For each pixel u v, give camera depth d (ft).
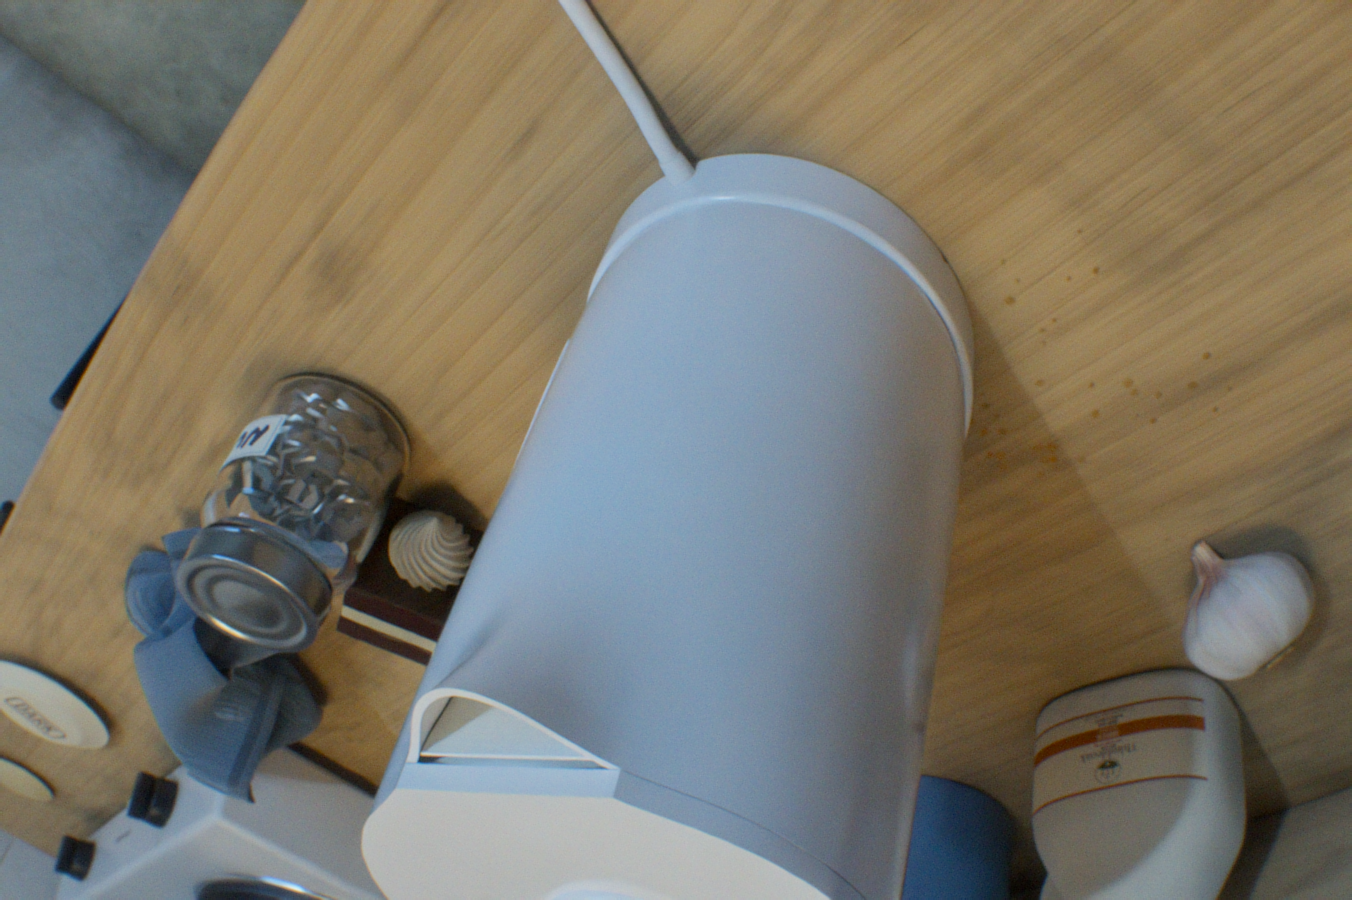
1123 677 1.753
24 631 2.424
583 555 0.879
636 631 0.821
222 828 2.277
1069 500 1.518
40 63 5.055
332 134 1.347
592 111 1.261
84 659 2.444
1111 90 1.119
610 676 0.787
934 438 1.139
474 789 0.770
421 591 1.708
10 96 4.886
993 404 1.433
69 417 1.837
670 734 0.775
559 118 1.275
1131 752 1.641
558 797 0.747
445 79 1.267
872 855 0.836
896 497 1.031
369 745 2.403
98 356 1.717
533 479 0.997
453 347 1.550
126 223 5.017
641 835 0.762
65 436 1.877
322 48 1.266
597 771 0.750
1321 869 1.797
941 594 1.094
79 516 2.039
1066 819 1.648
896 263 1.222
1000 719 1.890
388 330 1.552
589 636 0.806
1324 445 1.365
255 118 1.350
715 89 1.214
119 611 2.251
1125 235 1.230
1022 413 1.433
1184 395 1.360
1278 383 1.317
